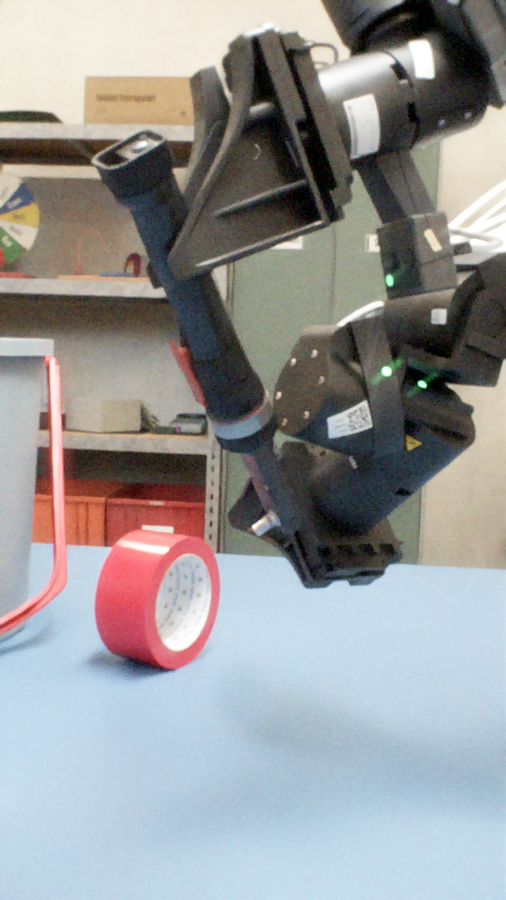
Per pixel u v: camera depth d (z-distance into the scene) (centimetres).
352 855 54.5
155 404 360.2
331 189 52.6
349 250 300.7
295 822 58.2
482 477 354.6
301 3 342.9
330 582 69.5
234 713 75.6
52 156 349.4
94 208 354.8
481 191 345.0
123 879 51.0
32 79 351.9
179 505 311.6
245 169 51.3
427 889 51.1
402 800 61.6
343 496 67.4
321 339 60.8
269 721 74.2
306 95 50.9
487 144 343.3
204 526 311.6
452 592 117.3
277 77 49.7
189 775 64.1
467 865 53.7
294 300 303.3
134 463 362.8
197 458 361.0
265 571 124.7
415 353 62.3
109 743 68.8
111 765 65.2
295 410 61.2
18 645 90.2
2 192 322.2
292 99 50.1
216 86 55.2
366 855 54.5
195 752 67.9
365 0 55.3
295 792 62.2
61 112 352.3
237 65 50.2
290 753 68.4
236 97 50.5
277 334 304.7
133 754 67.1
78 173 354.0
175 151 334.6
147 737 70.2
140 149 48.9
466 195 345.5
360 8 55.5
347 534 69.3
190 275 50.9
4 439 87.2
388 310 67.3
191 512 312.1
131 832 56.1
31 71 351.6
